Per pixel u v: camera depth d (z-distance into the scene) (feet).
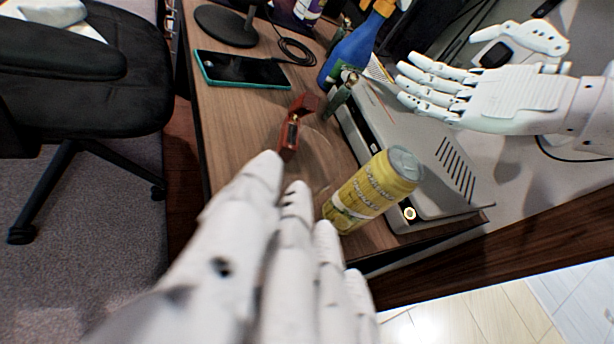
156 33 2.430
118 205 2.773
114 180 2.896
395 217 1.169
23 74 1.040
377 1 1.337
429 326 3.859
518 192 1.671
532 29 0.825
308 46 1.961
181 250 2.836
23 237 2.161
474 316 4.439
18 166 2.547
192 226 3.038
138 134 1.872
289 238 0.220
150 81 2.039
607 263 9.178
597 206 1.359
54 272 2.239
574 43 1.446
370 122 1.293
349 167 1.344
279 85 1.417
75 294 2.224
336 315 0.214
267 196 0.236
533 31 0.824
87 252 2.423
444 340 3.845
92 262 2.399
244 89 1.296
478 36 0.935
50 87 1.617
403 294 2.378
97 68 1.137
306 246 0.244
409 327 3.682
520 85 0.826
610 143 0.695
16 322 1.981
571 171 1.462
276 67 1.508
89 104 1.690
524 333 4.816
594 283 7.648
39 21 1.675
